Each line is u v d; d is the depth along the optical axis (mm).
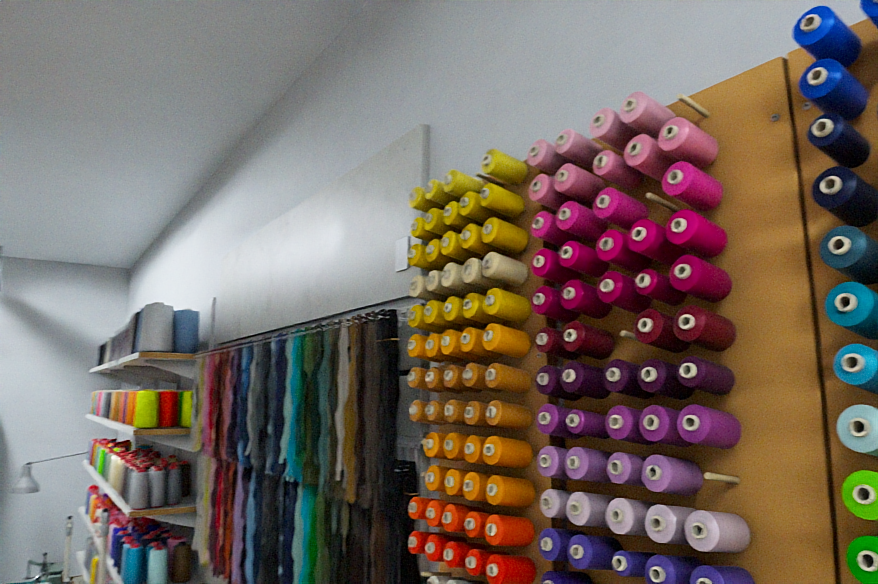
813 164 512
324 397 1127
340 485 1050
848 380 419
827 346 489
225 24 1420
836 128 441
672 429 542
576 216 656
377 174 1179
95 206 2791
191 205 2667
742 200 563
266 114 1876
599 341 646
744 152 565
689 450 583
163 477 1924
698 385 518
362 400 1029
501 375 707
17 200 2690
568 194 681
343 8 1366
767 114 549
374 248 1160
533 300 696
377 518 990
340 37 1447
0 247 3509
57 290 3917
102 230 3203
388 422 954
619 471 573
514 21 901
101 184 2499
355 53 1366
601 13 757
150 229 3191
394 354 970
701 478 556
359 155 1296
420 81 1113
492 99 928
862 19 503
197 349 2132
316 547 1182
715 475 522
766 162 546
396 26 1213
